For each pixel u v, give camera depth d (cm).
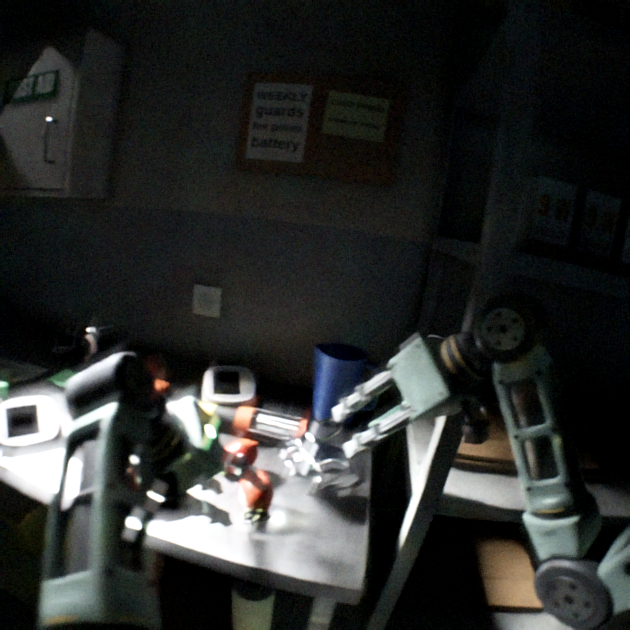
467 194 83.2
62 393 77.9
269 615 80.0
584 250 46.8
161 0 81.1
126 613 16.9
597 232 45.8
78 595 16.3
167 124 90.5
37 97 76.7
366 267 92.0
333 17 76.8
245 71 83.8
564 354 88.3
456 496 55.6
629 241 45.0
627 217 44.6
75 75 73.8
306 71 81.7
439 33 73.8
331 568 46.4
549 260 42.7
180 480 36.8
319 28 78.1
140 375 32.8
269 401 92.2
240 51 82.5
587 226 45.8
